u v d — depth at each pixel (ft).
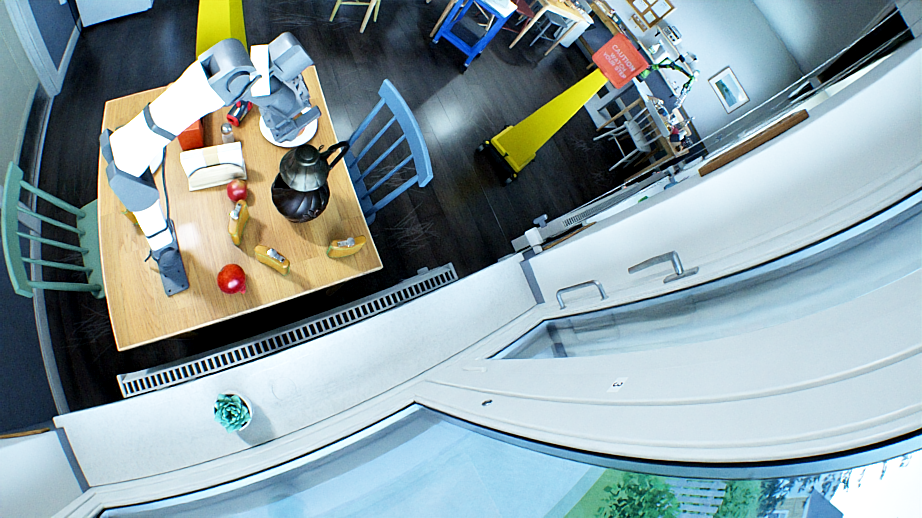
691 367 0.805
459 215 6.698
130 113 2.141
